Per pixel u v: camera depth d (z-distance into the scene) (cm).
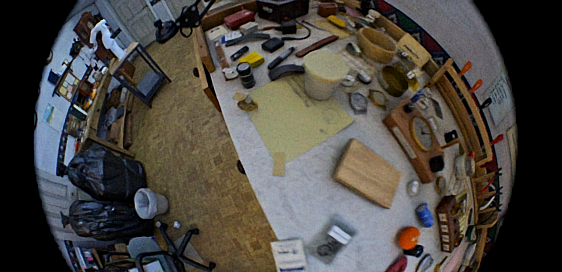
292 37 31.5
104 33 44.7
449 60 14.8
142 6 131.9
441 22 12.4
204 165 117.3
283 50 30.8
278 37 31.9
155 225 99.1
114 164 76.9
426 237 14.5
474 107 11.3
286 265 16.6
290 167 22.0
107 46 56.4
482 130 9.6
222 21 38.0
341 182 19.3
